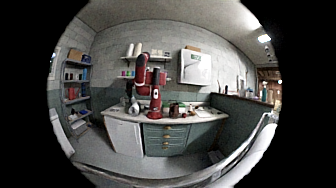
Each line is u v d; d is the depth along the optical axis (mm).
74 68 713
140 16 1018
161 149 860
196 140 881
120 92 1307
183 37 1269
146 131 806
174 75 1340
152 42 1248
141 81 749
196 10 718
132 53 1157
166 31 1234
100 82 1253
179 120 799
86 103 1256
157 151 862
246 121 472
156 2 622
